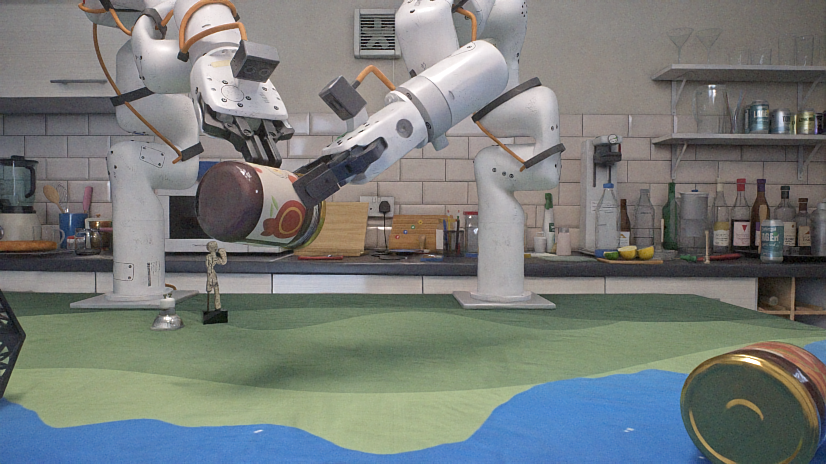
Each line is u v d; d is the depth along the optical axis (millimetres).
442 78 607
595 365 635
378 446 411
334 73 2326
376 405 499
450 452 401
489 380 576
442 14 647
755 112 2148
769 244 1771
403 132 583
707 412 375
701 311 994
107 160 1023
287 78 2330
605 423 458
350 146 549
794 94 2293
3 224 2128
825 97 2291
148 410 480
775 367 346
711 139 2147
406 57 683
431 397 522
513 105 1008
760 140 2158
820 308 1752
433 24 643
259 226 498
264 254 2016
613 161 2011
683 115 2300
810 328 844
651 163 2305
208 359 650
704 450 374
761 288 1900
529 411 486
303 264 1728
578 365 635
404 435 431
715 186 2303
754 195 2301
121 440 415
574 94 2310
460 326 853
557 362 647
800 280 1875
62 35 2002
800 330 829
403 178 2326
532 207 2319
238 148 611
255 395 523
